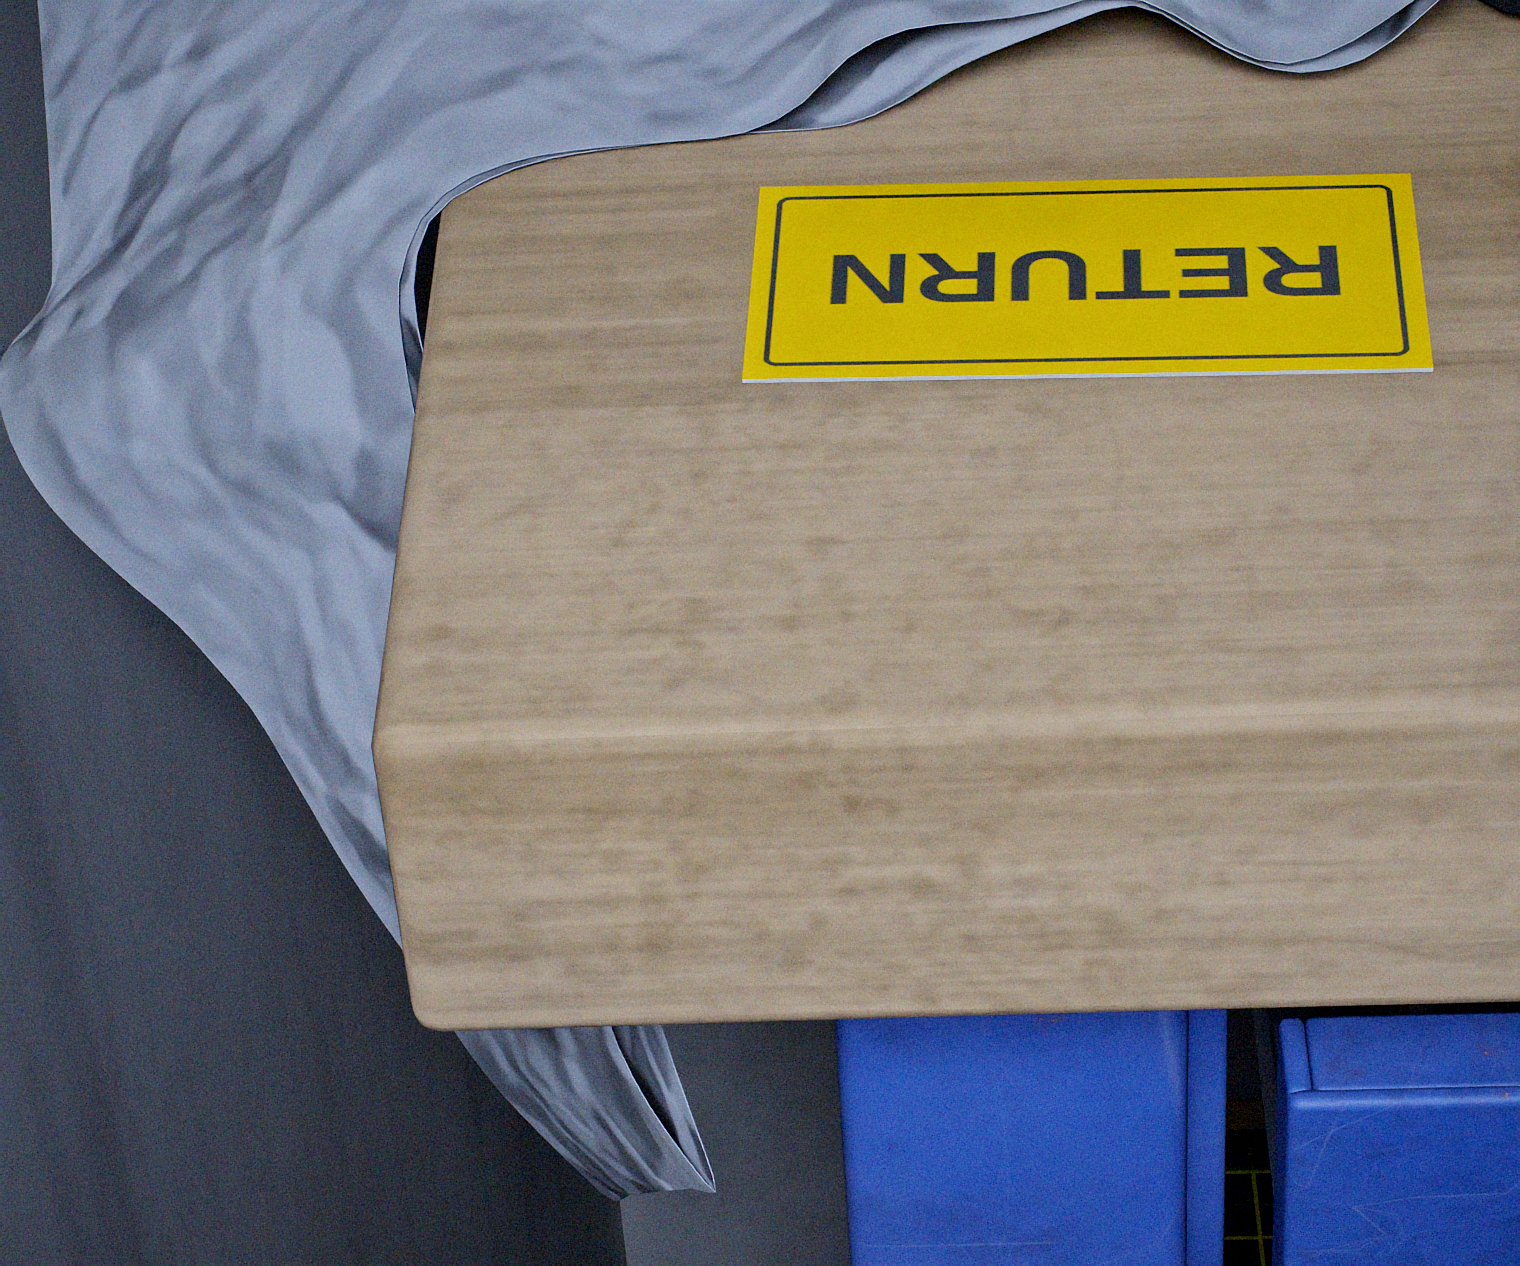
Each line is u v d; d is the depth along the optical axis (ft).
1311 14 1.494
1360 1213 1.527
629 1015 1.328
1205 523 1.312
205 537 1.590
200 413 1.555
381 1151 2.853
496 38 1.539
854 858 1.281
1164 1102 1.539
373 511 1.521
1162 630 1.273
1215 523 1.312
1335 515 1.312
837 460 1.349
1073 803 1.265
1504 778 1.255
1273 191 1.449
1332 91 1.500
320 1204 2.582
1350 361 1.370
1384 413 1.351
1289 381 1.367
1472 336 1.380
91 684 1.953
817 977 1.315
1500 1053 1.505
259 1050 2.379
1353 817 1.267
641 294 1.428
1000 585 1.295
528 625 1.293
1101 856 1.279
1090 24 1.545
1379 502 1.315
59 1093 1.858
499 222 1.467
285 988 2.476
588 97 1.510
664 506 1.336
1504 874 1.281
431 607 1.303
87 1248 1.906
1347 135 1.477
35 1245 1.802
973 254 1.431
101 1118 1.945
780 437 1.360
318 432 1.523
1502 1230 1.531
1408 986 1.313
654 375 1.391
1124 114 1.497
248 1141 2.334
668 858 1.283
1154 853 1.278
